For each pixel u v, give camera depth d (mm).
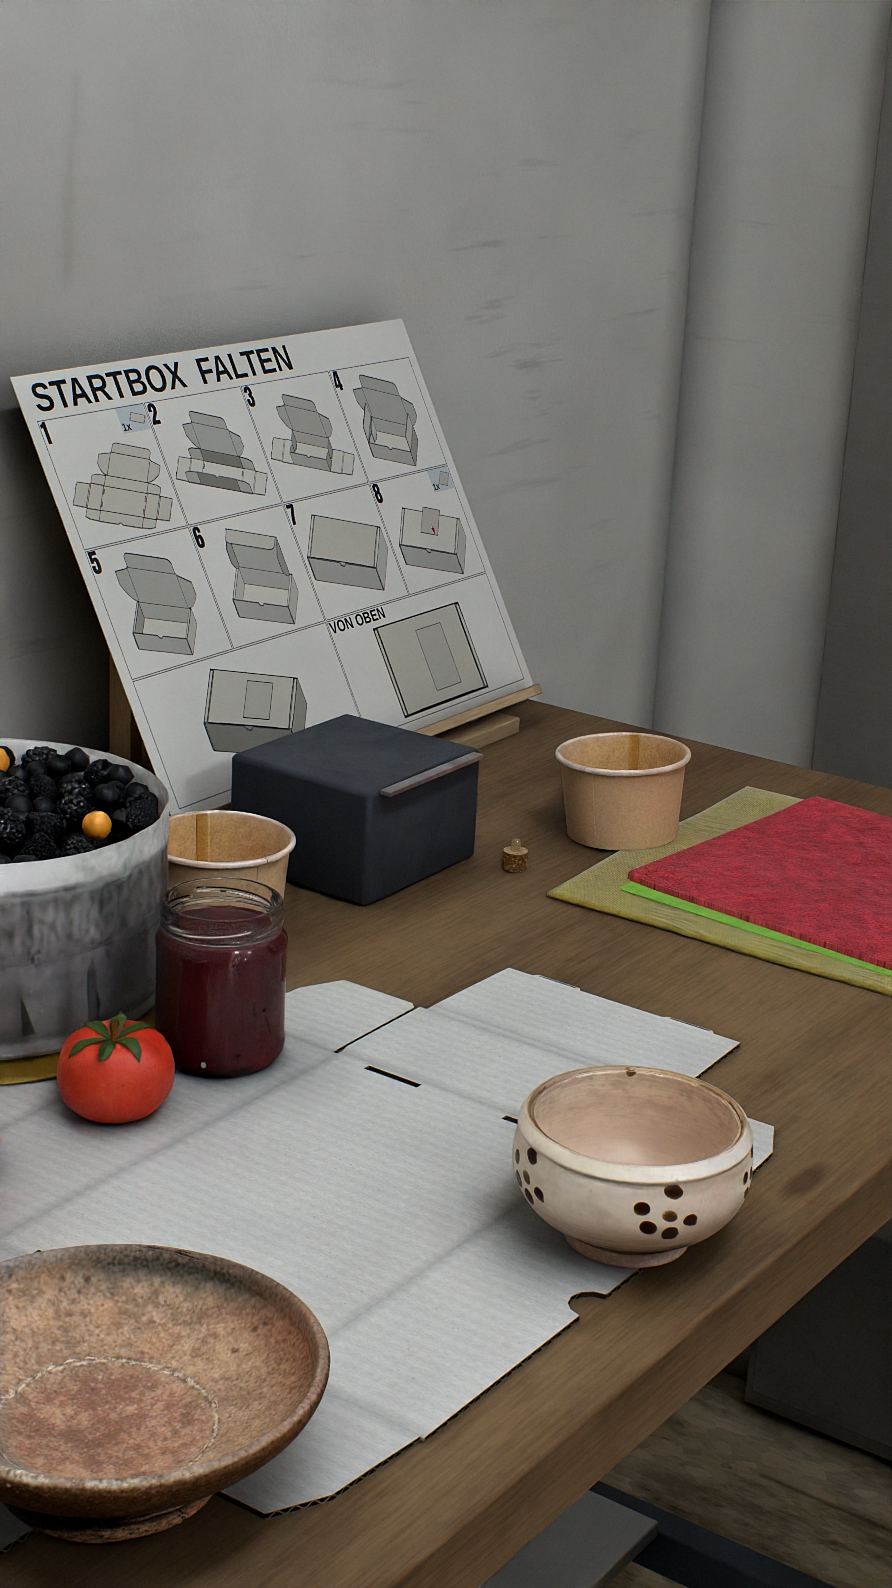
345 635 1684
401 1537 875
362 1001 1314
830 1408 2383
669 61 2106
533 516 2094
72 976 1223
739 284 2196
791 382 2190
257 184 1686
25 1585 839
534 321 2023
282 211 1716
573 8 1963
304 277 1754
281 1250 1059
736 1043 1287
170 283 1635
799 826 1608
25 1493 808
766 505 2236
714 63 2157
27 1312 935
